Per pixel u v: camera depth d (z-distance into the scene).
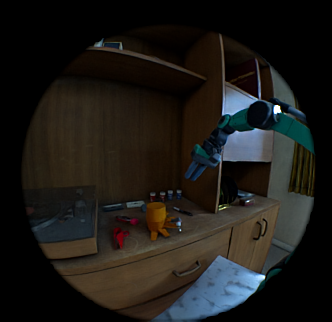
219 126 0.320
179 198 0.865
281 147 1.333
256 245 0.755
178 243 0.439
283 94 1.224
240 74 0.833
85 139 0.643
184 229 0.516
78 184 0.655
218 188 0.641
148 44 0.707
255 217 0.680
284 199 1.322
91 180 0.683
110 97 0.668
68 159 0.618
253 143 0.740
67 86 0.560
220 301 0.313
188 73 0.600
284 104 0.219
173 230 0.508
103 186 0.717
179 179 0.948
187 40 0.690
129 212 0.655
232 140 0.645
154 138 0.818
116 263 0.344
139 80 0.671
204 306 0.302
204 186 0.720
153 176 0.850
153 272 0.410
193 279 0.513
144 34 0.638
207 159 0.357
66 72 0.515
